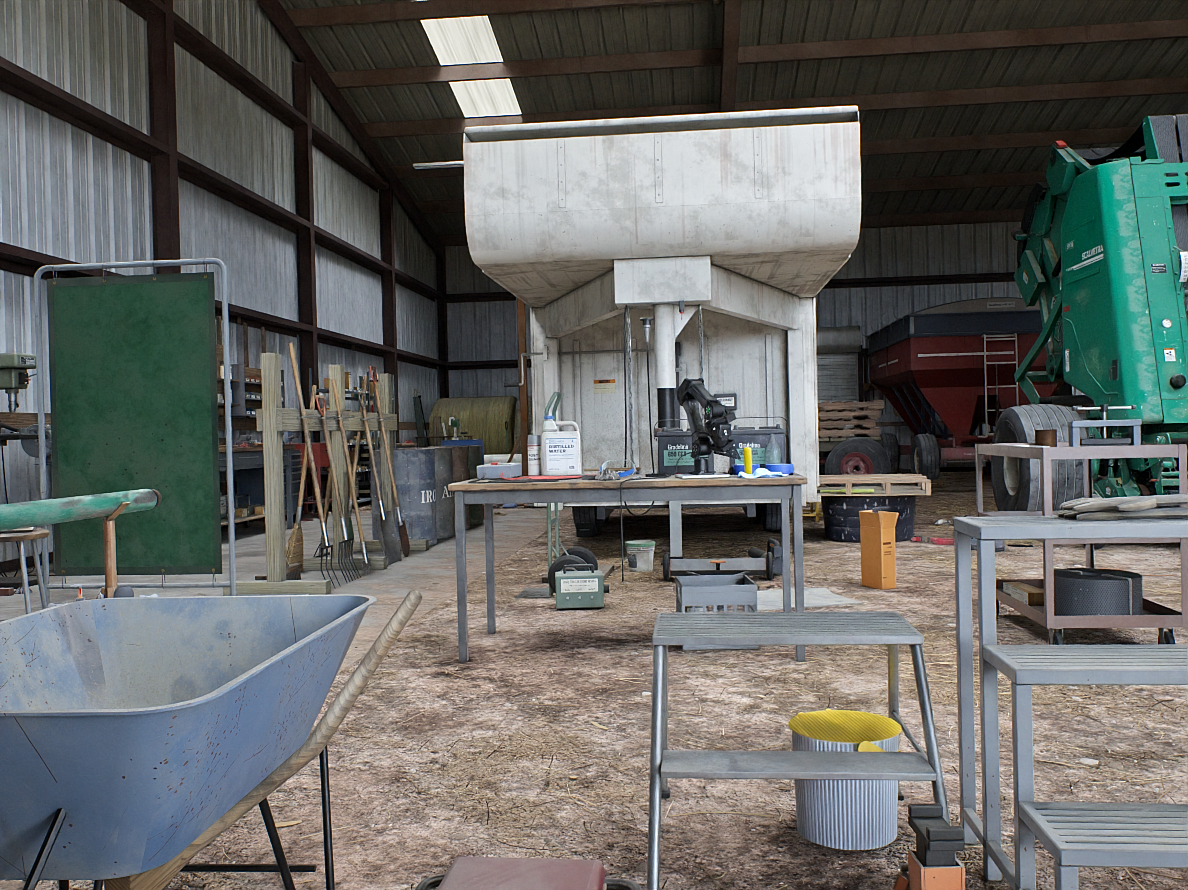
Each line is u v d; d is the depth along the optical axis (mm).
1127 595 4139
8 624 1956
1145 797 2584
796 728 2400
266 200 12194
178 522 4708
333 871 2071
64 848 1385
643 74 14896
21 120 8079
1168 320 7305
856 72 14919
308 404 13686
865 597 5681
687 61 14263
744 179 5171
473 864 1927
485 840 2413
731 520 10621
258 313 11895
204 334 4685
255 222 12338
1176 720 3234
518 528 10288
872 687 3731
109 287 4728
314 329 13642
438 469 9470
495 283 20909
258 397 11381
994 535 2127
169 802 1391
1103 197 7702
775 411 7338
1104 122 16387
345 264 15512
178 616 2192
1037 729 3175
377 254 17106
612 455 7461
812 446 7315
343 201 15489
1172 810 1848
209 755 1449
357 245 16091
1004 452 4612
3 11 7877
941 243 20035
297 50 13362
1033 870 1914
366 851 2366
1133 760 2866
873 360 18392
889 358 16891
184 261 4678
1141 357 7322
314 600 2184
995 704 2131
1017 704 1913
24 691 1921
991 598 2129
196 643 2167
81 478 4754
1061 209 9673
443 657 4411
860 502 8287
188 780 1406
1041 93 15226
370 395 14434
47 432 7382
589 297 6299
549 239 5324
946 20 13603
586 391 7475
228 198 11621
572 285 6426
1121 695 3542
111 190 9300
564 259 5468
